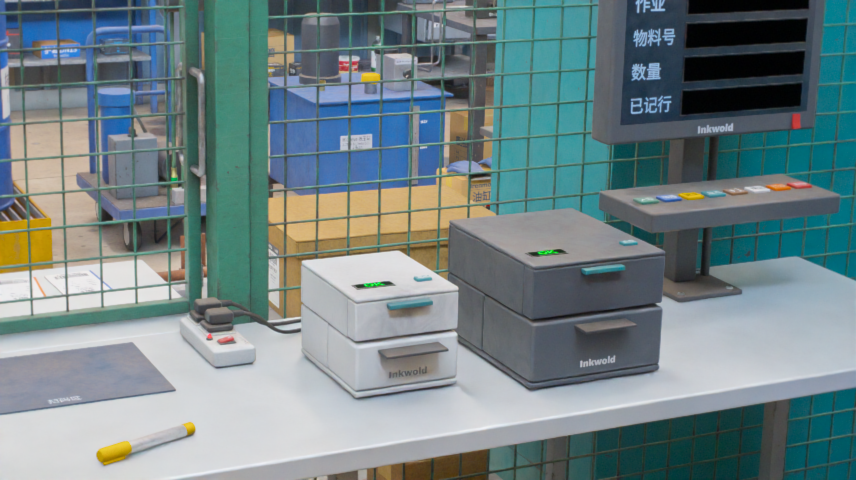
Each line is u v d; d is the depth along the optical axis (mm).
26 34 8538
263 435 2003
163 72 8934
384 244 2512
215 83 2306
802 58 2563
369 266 2227
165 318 2421
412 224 2716
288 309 2686
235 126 2334
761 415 3006
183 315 2436
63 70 8695
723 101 2519
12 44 8354
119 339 2327
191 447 1962
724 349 2351
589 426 2114
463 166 6193
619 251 2200
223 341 2234
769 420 2860
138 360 2237
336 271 2201
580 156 2818
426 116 6489
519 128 3002
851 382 2292
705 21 2471
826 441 3091
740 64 2515
